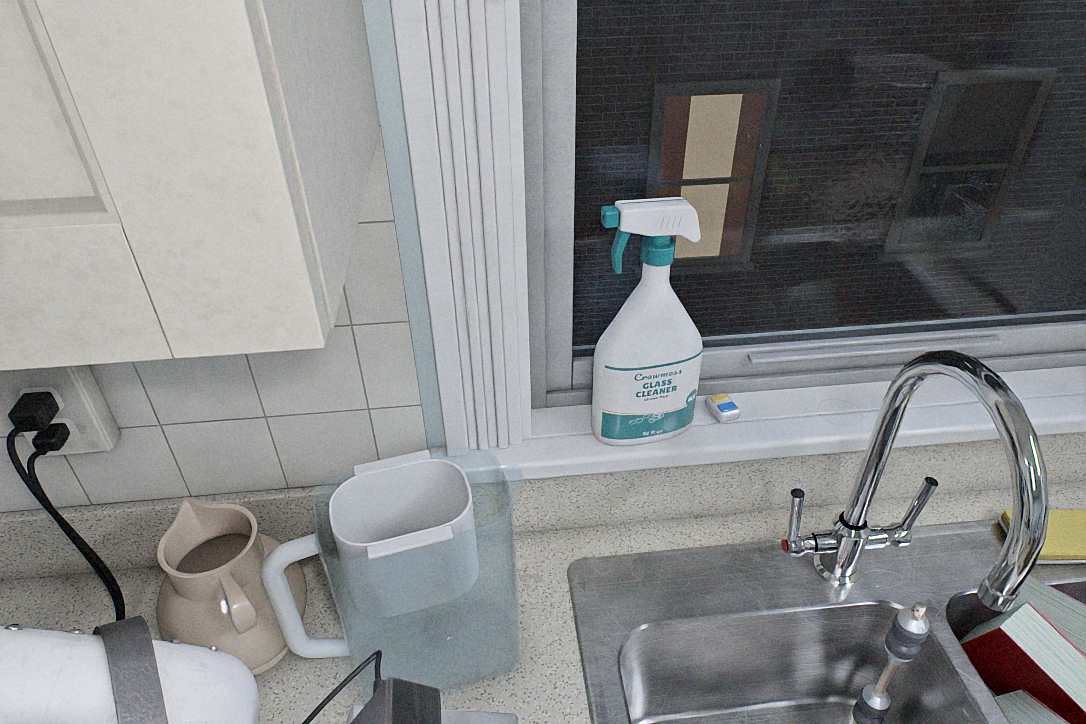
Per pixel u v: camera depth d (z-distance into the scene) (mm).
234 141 284
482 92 588
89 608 827
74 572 862
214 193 295
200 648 313
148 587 849
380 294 699
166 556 688
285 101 298
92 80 266
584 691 742
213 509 726
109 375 720
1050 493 954
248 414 767
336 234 385
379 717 264
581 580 847
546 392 876
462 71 581
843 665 884
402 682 274
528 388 798
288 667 766
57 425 704
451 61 570
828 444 838
